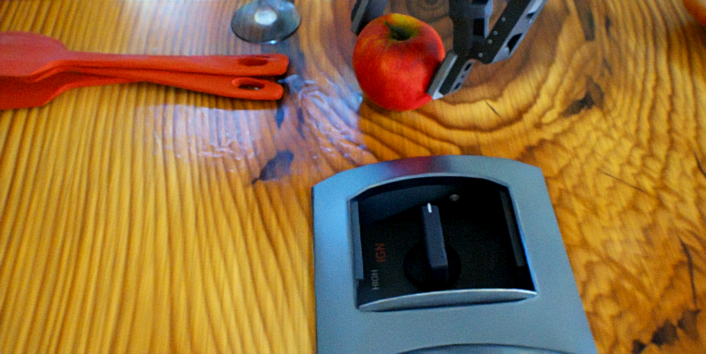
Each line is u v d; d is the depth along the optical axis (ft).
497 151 1.742
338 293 1.503
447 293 1.425
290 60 1.986
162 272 1.571
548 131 1.775
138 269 1.579
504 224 1.741
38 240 1.642
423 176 1.688
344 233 1.598
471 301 1.468
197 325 1.486
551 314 1.451
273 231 1.625
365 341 1.432
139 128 1.849
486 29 1.672
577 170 1.694
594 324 1.447
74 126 1.864
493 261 1.724
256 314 1.495
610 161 1.706
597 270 1.523
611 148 1.731
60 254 1.615
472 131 1.787
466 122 1.808
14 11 2.174
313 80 1.932
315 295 1.507
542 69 1.914
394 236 1.783
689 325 1.438
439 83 1.704
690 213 1.604
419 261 1.696
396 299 1.433
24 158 1.801
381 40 1.723
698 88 1.840
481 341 1.423
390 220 1.804
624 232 1.580
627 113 1.799
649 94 1.836
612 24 2.011
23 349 1.474
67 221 1.672
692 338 1.421
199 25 2.099
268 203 1.676
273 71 1.890
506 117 1.812
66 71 1.970
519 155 1.731
